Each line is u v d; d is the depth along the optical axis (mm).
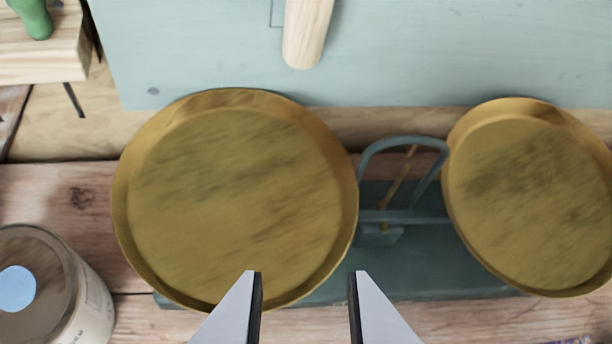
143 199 381
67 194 517
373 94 443
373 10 347
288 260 375
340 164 403
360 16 352
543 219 416
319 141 414
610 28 377
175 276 358
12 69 329
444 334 500
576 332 514
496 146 441
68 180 524
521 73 429
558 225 415
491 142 441
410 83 432
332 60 395
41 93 441
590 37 387
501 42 388
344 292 457
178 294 346
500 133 446
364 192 502
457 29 371
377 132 565
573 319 521
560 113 447
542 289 382
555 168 440
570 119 446
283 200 397
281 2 333
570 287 385
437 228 494
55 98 451
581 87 455
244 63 389
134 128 512
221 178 399
